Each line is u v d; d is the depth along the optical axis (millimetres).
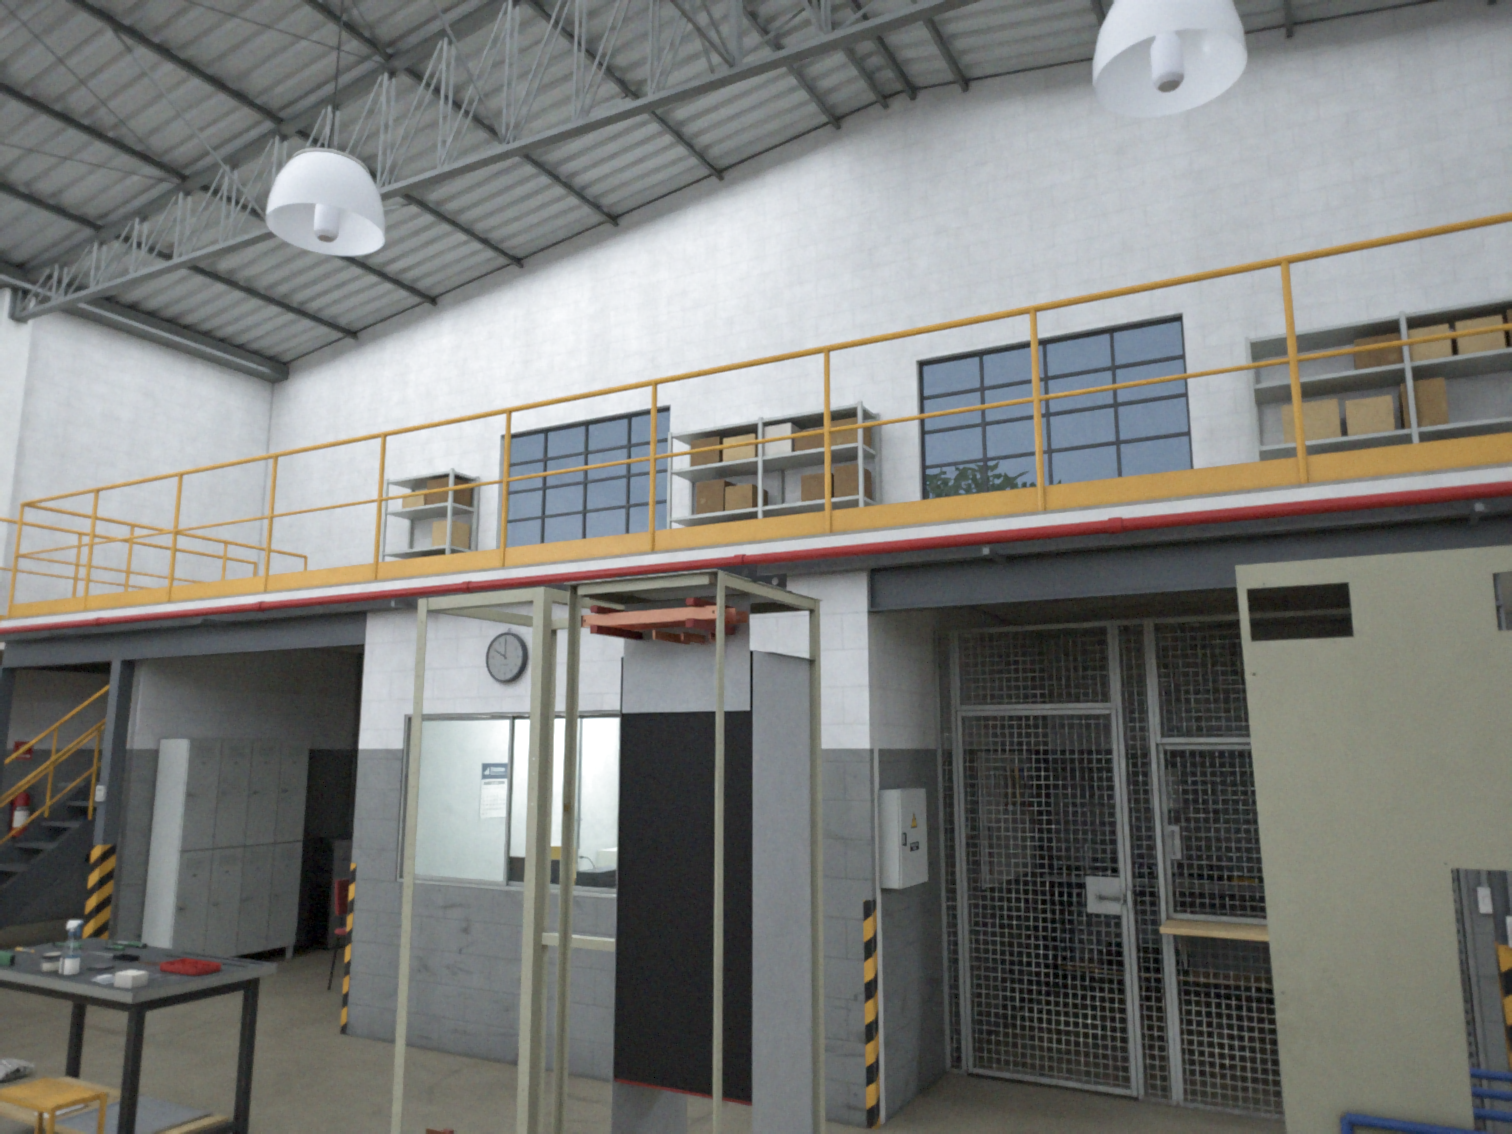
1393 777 2471
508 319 12882
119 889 8743
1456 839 2418
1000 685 7920
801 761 3840
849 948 5506
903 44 10014
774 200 11292
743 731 3569
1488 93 8255
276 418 14703
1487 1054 5017
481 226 12134
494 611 4280
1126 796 5989
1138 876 8134
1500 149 8159
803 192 11132
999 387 9887
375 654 7465
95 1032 7116
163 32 8890
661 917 3612
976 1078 6126
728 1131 5275
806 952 3753
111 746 8755
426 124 10408
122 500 12843
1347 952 2529
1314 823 2551
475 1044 6547
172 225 11461
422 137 10527
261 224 11589
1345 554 4748
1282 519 4749
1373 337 7993
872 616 5804
